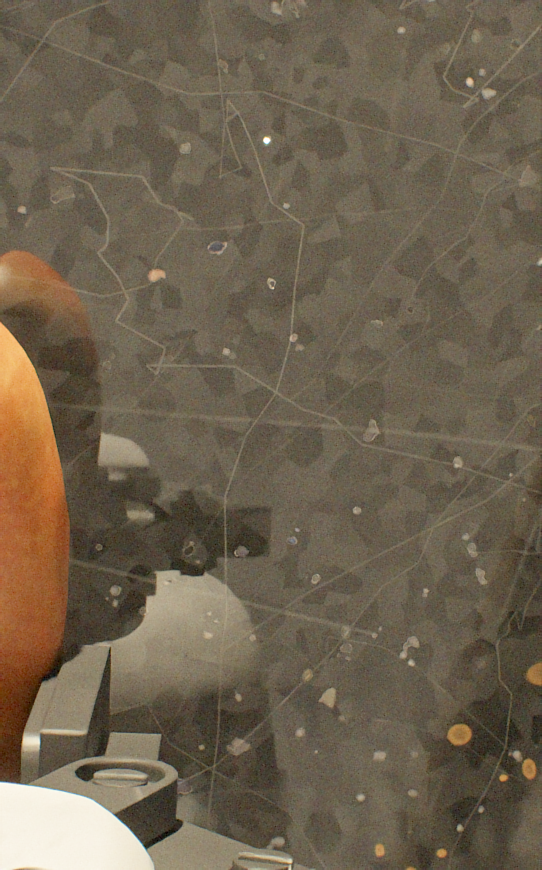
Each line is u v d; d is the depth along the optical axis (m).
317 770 0.384
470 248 0.377
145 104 0.372
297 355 0.377
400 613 0.382
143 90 0.372
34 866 0.186
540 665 0.385
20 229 0.372
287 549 0.380
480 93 0.375
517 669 0.384
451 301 0.378
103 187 0.373
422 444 0.380
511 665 0.384
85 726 0.244
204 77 0.372
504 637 0.384
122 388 0.376
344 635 0.382
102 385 0.376
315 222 0.375
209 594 0.380
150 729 0.382
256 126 0.373
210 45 0.372
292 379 0.377
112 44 0.371
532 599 0.384
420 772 0.385
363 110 0.374
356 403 0.379
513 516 0.382
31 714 0.253
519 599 0.383
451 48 0.374
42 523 0.263
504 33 0.374
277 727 0.383
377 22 0.373
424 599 0.382
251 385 0.377
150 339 0.375
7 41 0.369
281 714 0.383
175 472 0.378
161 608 0.380
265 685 0.382
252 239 0.375
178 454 0.378
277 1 0.372
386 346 0.378
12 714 0.265
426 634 0.383
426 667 0.383
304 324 0.377
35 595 0.263
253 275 0.375
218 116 0.373
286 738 0.383
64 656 0.278
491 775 0.386
